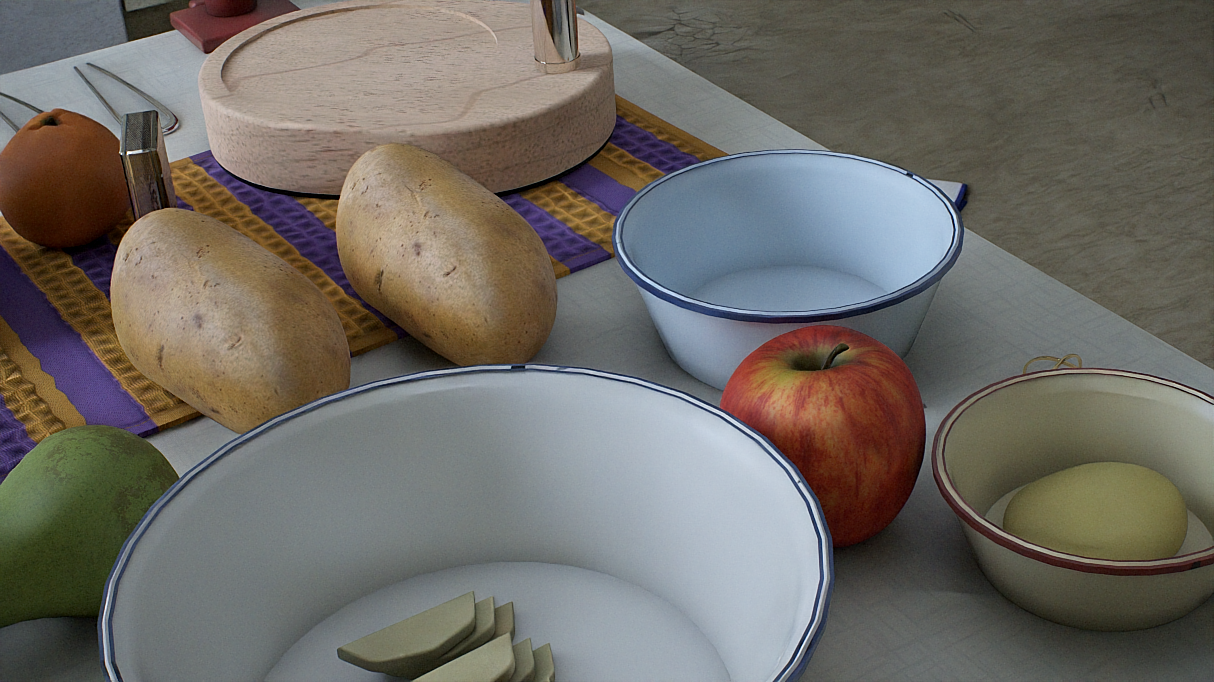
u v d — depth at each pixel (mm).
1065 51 2745
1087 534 538
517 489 562
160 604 491
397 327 695
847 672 522
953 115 2580
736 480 521
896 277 688
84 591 534
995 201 2355
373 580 559
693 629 536
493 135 765
